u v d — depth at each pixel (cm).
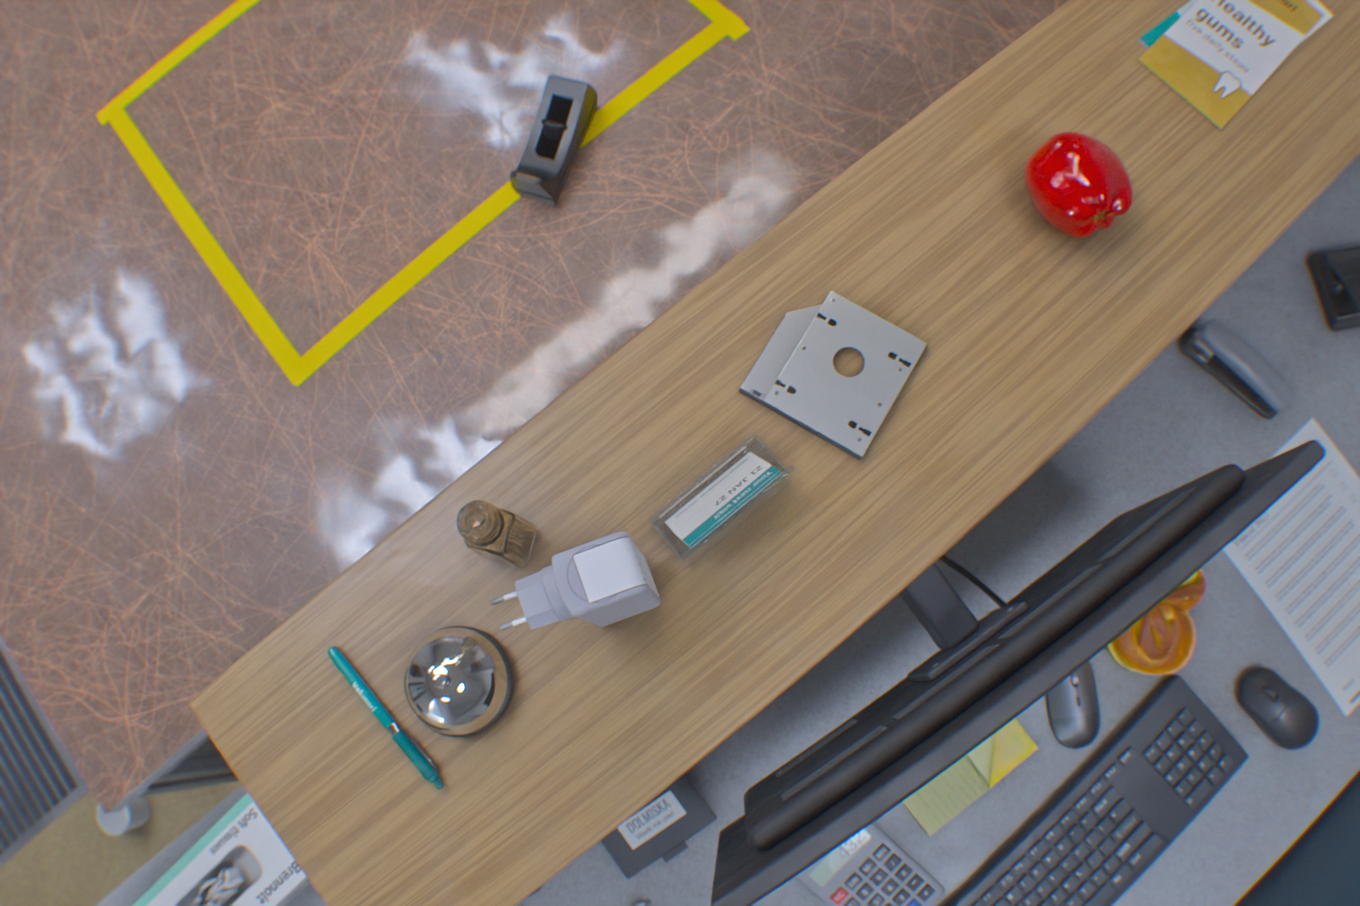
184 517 110.9
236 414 113.1
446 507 78.8
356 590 77.9
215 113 123.2
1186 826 99.6
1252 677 101.7
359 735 75.3
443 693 70.6
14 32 131.2
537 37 121.0
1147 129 81.0
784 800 68.6
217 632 107.5
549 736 74.2
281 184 119.6
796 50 117.5
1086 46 83.3
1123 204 72.9
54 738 188.7
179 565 109.7
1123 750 101.2
